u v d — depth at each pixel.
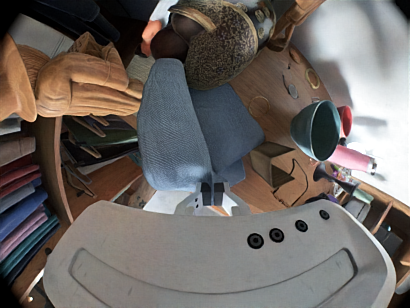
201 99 0.214
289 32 0.117
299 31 0.123
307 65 0.199
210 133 0.214
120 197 1.019
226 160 0.236
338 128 0.168
